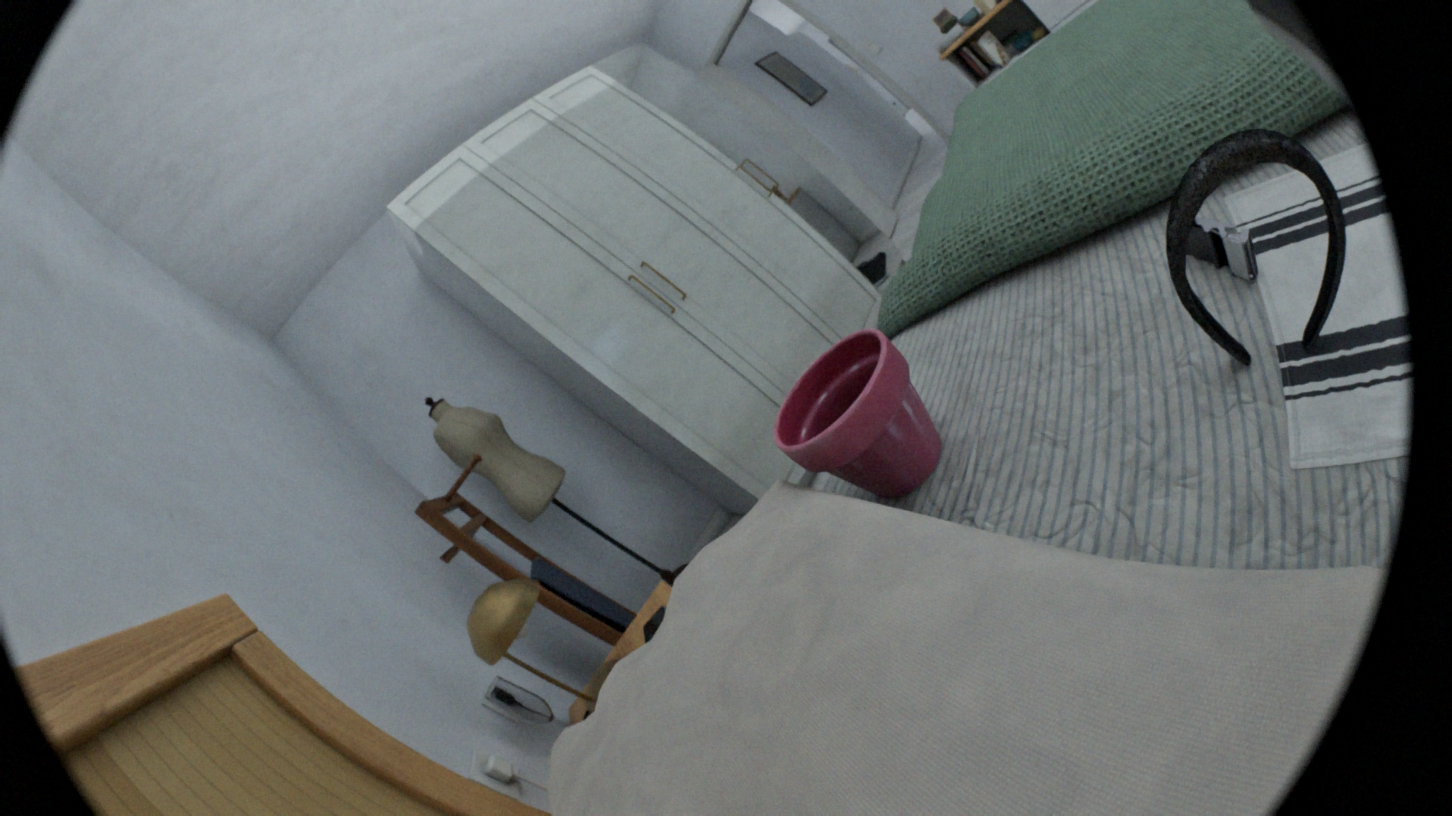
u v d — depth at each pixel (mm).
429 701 486
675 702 187
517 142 1563
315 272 1576
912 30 1659
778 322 1821
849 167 2960
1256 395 75
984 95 794
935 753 72
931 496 320
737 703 163
